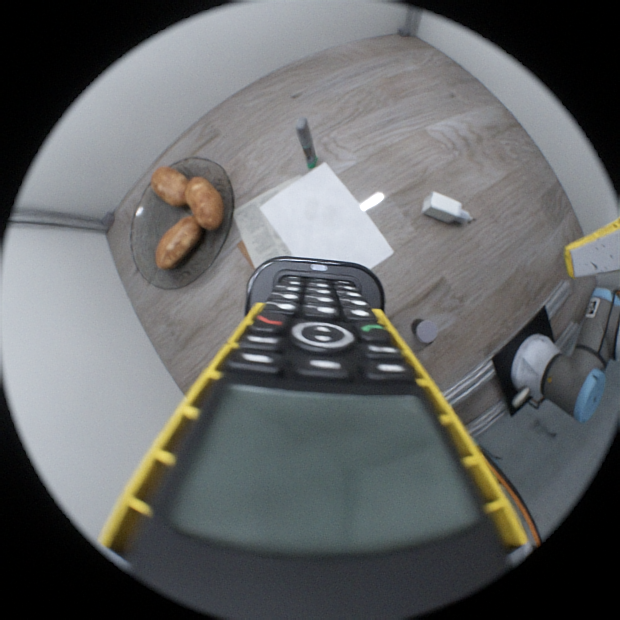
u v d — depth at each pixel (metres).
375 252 0.401
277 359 0.051
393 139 0.367
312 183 0.396
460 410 0.419
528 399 0.362
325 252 0.406
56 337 0.232
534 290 0.368
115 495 0.184
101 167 0.298
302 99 0.371
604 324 0.160
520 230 0.357
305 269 0.154
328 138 0.381
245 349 0.056
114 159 0.313
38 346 0.183
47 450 0.116
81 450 0.181
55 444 0.138
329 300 0.100
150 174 0.428
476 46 0.177
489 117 0.320
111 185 0.371
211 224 0.363
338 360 0.053
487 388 0.407
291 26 0.221
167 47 0.140
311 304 0.093
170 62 0.184
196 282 0.445
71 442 0.171
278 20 0.191
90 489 0.149
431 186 0.373
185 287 0.449
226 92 0.362
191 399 0.054
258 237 0.416
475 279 0.385
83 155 0.225
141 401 0.363
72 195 0.279
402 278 0.402
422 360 0.416
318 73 0.354
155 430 0.352
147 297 0.465
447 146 0.354
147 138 0.339
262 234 0.414
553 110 0.158
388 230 0.394
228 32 0.180
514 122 0.306
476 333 0.397
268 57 0.306
